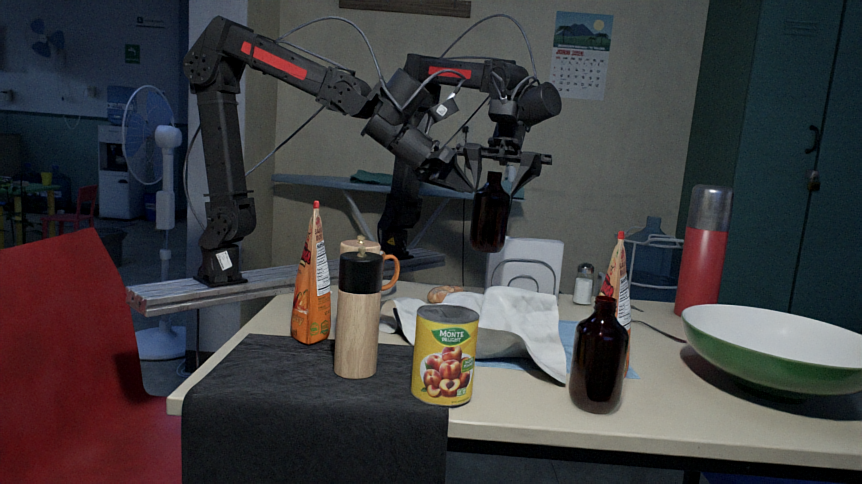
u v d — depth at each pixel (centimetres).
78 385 100.9
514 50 251.8
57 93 582.0
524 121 99.5
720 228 104.2
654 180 259.6
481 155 99.0
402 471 61.5
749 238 217.4
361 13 250.6
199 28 212.2
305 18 251.3
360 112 86.1
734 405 71.1
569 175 259.9
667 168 258.7
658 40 250.1
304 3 250.3
